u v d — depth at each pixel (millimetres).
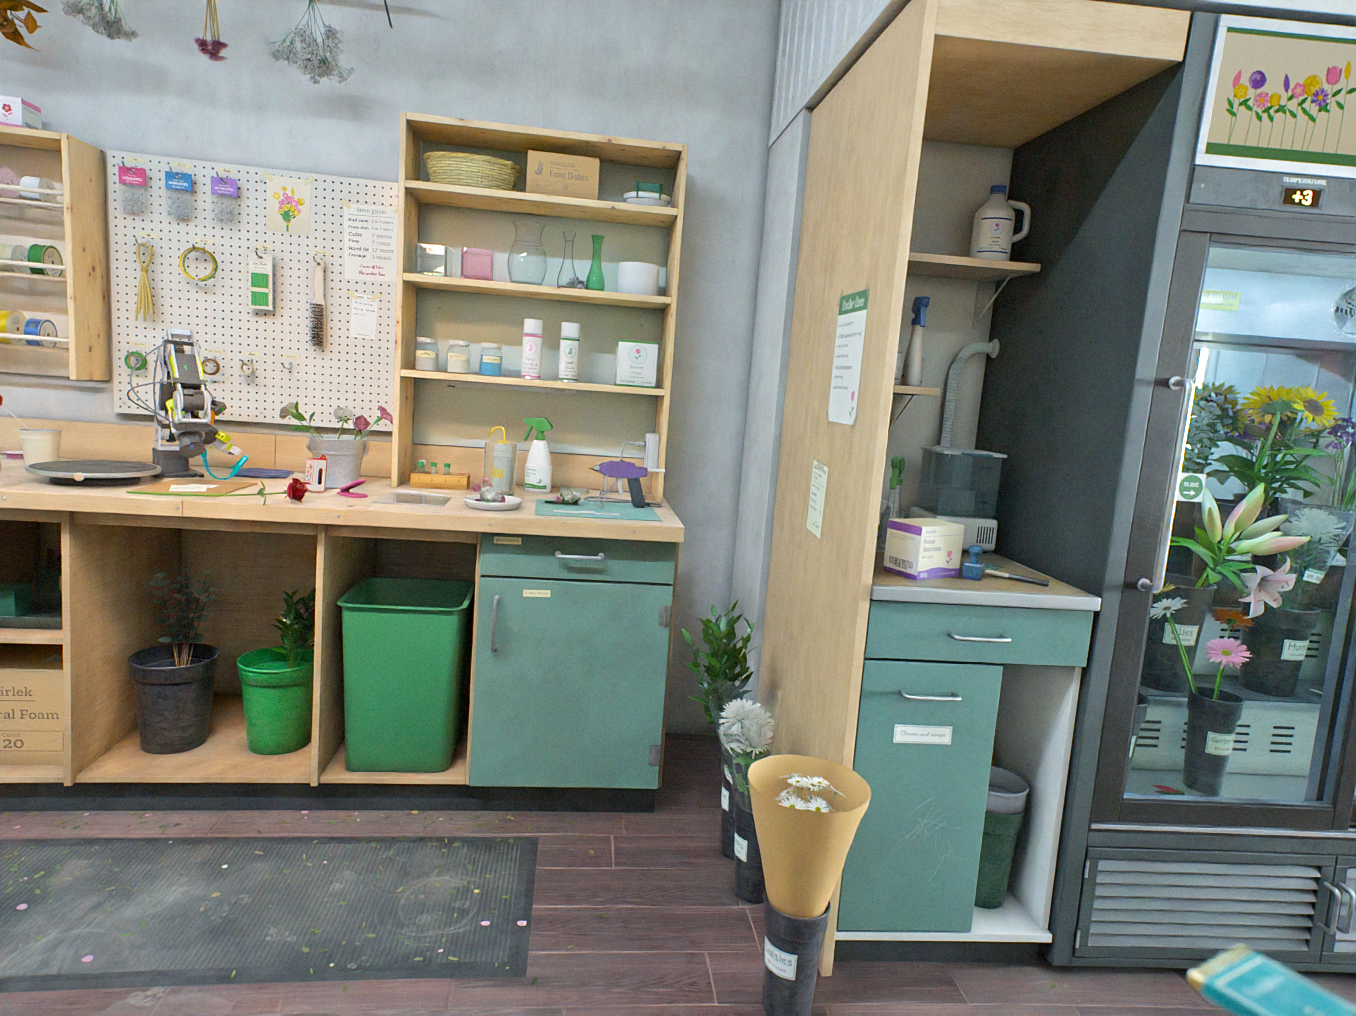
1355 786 2030
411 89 2781
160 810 2435
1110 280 1924
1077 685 1934
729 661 2297
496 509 2402
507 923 2035
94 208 2664
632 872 2284
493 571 2381
